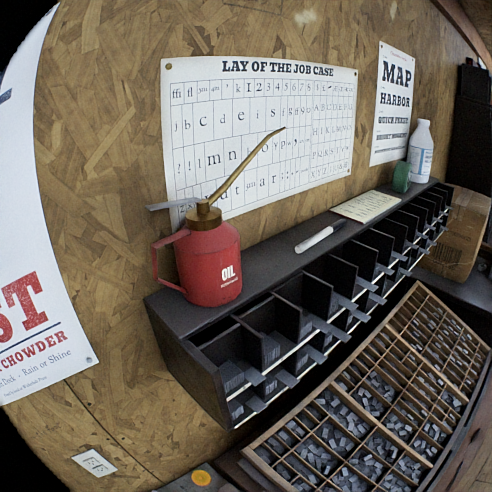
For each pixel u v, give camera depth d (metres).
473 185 1.208
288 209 0.525
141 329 0.376
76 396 0.310
